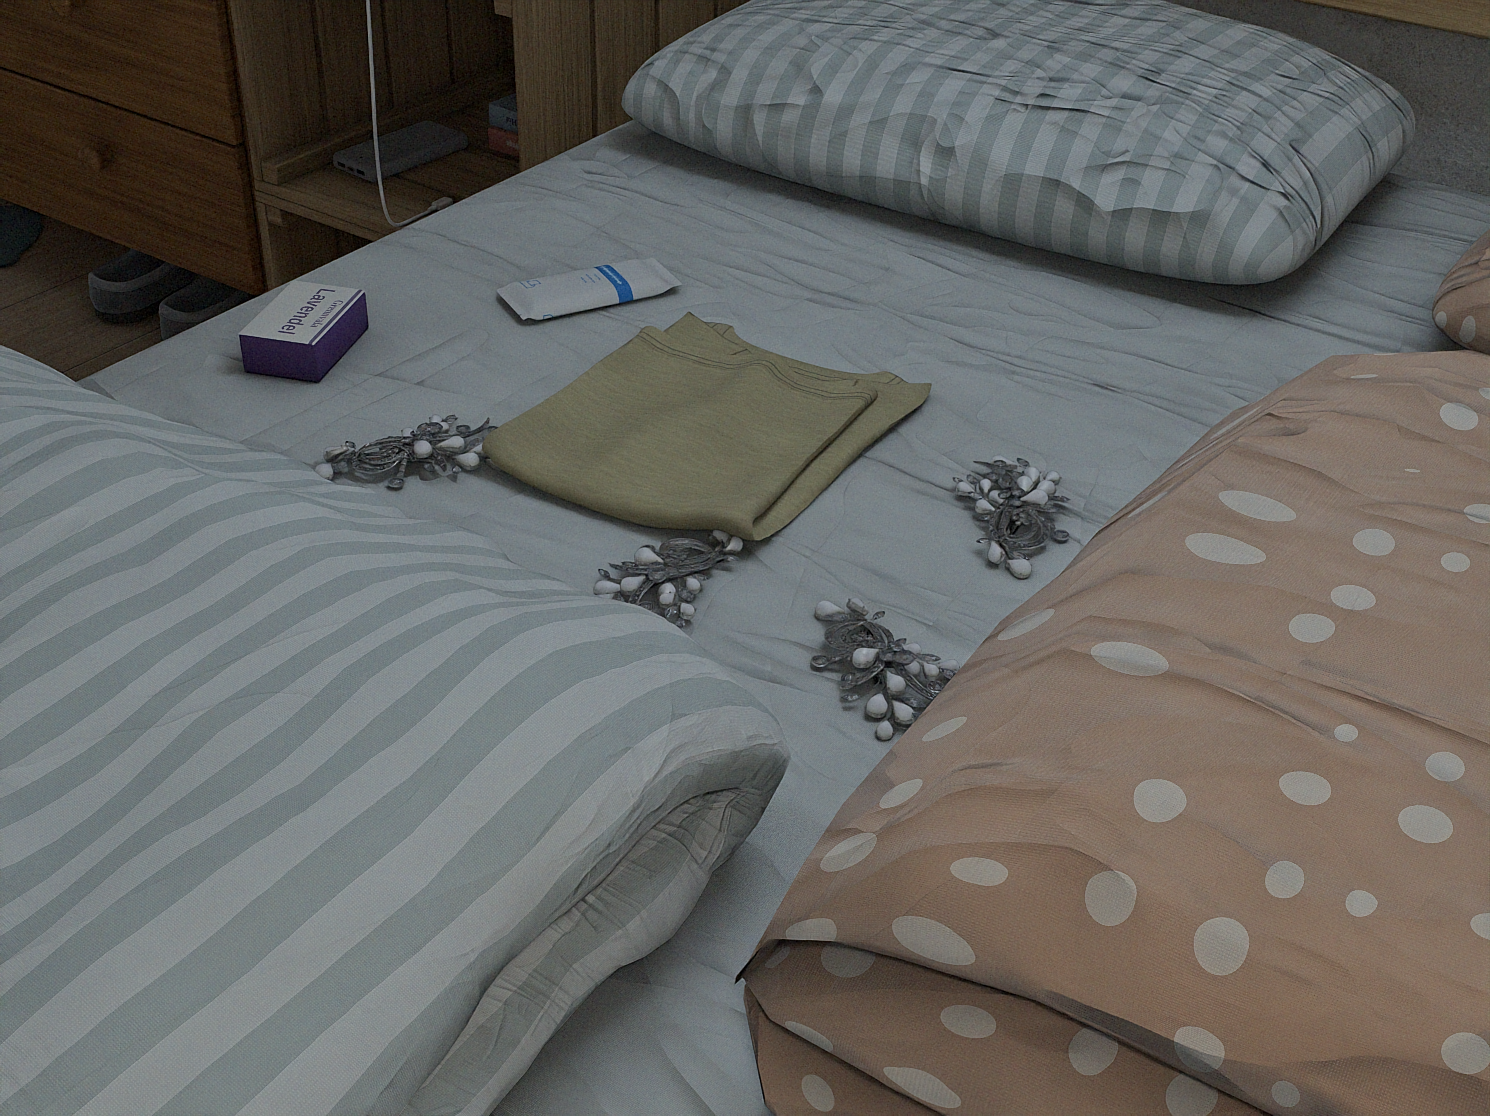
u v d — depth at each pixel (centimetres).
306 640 75.5
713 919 81.6
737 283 135.0
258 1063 58.6
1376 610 62.2
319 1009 60.9
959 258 139.6
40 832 66.7
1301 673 59.5
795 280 135.7
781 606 101.5
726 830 80.4
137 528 82.4
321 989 61.5
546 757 69.6
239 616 77.3
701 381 120.2
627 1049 75.4
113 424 93.8
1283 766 55.7
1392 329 131.5
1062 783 55.2
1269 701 58.6
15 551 80.4
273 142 192.0
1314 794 54.5
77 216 222.9
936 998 60.2
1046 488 110.9
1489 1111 47.3
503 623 75.6
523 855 67.4
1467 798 54.7
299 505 86.1
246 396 119.2
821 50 145.8
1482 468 71.1
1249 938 51.1
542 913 68.1
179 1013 59.1
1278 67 144.8
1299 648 60.5
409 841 66.3
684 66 150.1
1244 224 129.8
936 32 147.2
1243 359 127.2
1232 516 67.4
